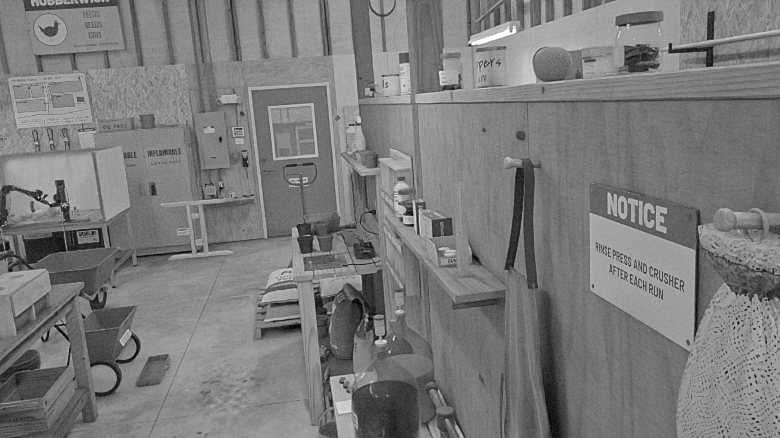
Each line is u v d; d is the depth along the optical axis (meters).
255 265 7.381
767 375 0.652
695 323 0.848
